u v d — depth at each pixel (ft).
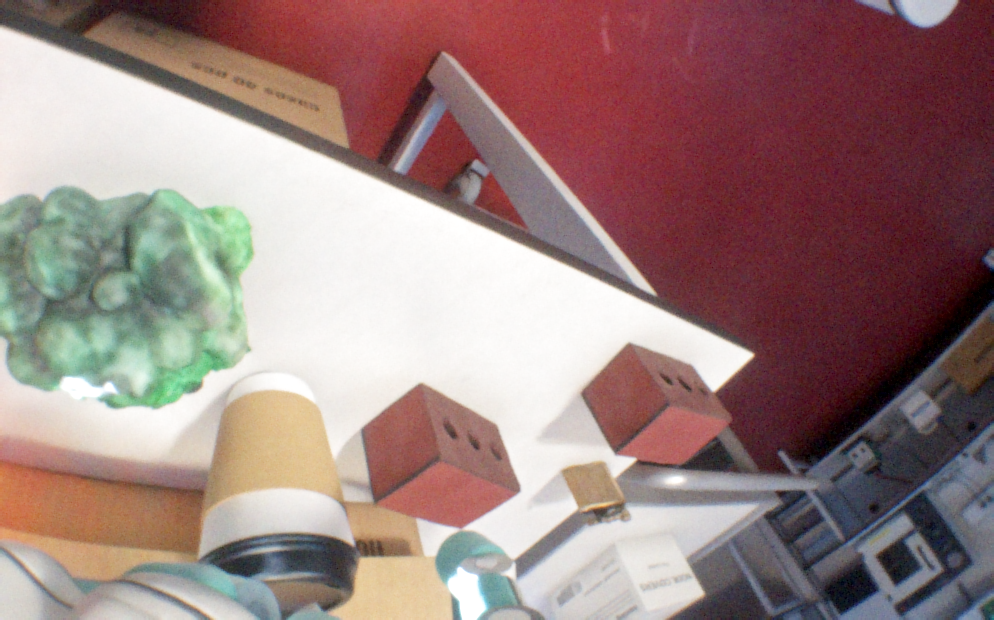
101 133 0.501
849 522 10.629
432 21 3.169
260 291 0.705
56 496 0.774
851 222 5.931
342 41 3.089
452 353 0.907
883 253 6.670
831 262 6.368
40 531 0.711
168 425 0.821
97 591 0.170
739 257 5.690
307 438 0.717
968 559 7.041
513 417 1.098
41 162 0.493
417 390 0.924
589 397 1.084
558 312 0.917
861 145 5.072
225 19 2.780
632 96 3.951
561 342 0.976
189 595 0.179
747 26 3.783
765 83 4.203
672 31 3.660
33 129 0.467
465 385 0.977
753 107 4.344
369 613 0.877
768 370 7.807
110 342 0.498
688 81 3.992
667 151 4.410
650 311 0.995
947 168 5.864
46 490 0.769
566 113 3.895
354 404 0.921
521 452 1.209
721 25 3.724
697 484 1.841
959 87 4.913
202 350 0.577
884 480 10.111
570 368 1.041
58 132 0.481
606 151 4.233
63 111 0.469
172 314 0.529
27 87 0.436
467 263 0.783
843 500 10.688
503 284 0.833
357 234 0.693
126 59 0.493
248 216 0.627
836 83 4.409
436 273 0.778
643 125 4.162
